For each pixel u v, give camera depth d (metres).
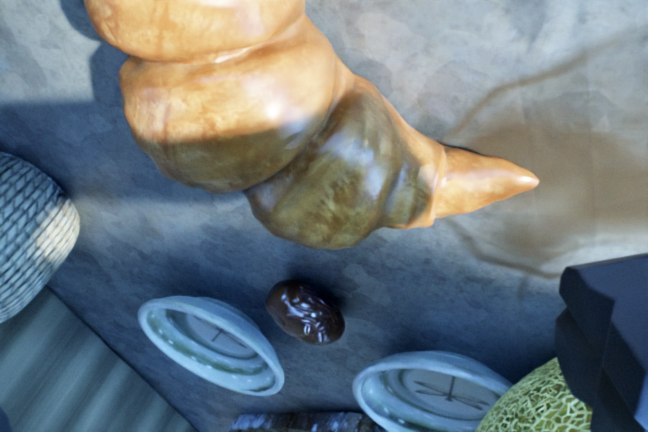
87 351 0.450
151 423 0.511
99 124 0.239
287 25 0.136
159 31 0.123
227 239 0.269
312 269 0.259
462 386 0.269
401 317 0.261
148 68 0.137
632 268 0.057
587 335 0.059
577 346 0.063
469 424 0.293
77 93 0.229
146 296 0.360
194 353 0.361
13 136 0.275
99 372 0.461
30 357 0.407
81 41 0.205
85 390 0.449
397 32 0.153
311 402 0.387
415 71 0.160
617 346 0.052
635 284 0.055
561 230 0.183
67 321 0.434
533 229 0.188
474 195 0.157
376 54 0.161
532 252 0.195
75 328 0.440
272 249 0.260
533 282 0.207
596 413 0.059
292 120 0.135
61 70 0.222
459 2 0.140
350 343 0.300
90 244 0.334
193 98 0.130
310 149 0.145
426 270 0.227
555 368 0.188
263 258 0.269
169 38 0.124
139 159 0.247
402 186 0.156
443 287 0.231
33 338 0.409
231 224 0.258
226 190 0.155
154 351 0.437
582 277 0.057
